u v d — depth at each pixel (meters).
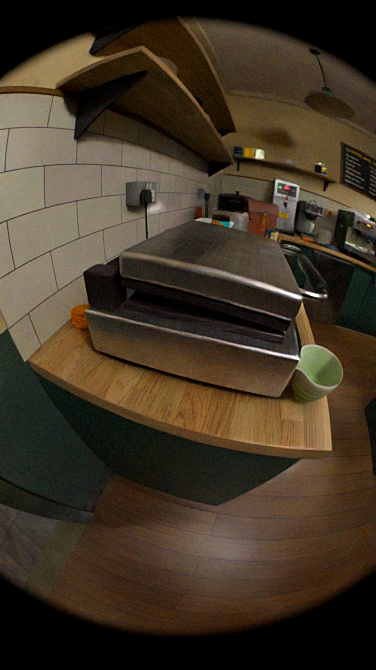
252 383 0.297
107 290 0.301
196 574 0.418
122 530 0.623
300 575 0.271
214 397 0.332
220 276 0.245
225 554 0.522
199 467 0.386
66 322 0.480
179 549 0.559
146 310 0.313
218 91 0.503
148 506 0.766
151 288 0.288
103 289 0.303
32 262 0.329
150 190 0.580
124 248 0.662
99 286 0.302
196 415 0.304
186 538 0.617
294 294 0.228
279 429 0.278
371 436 0.932
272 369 0.271
